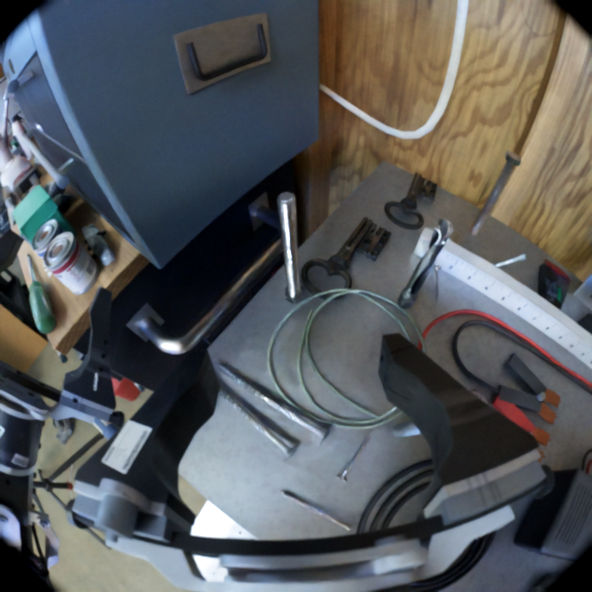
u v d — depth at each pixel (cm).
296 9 20.9
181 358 51.2
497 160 38.2
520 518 16.4
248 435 23.5
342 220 36.0
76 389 14.8
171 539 6.0
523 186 31.1
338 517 19.4
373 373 26.1
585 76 15.9
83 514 5.7
